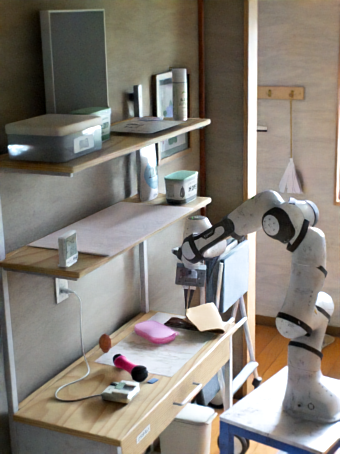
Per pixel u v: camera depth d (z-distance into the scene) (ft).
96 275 9.597
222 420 8.744
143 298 10.572
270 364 14.217
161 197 9.943
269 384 9.454
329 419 8.577
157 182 9.916
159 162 10.679
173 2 10.736
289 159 14.814
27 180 8.122
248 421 8.631
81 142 7.335
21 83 7.866
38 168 7.093
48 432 7.955
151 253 10.904
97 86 8.656
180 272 9.810
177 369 8.930
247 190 11.884
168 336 9.589
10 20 7.610
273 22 14.268
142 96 10.202
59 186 8.669
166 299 11.504
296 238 8.277
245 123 11.619
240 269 11.344
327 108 14.254
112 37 9.371
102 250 7.789
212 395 11.646
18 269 7.506
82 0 8.708
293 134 14.654
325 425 8.514
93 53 8.515
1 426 8.145
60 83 8.013
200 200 9.747
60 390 8.518
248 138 11.664
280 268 15.476
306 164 14.697
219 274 10.739
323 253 8.324
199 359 9.183
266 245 15.477
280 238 8.313
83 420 7.891
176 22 10.881
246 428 8.562
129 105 9.914
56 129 7.000
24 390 8.456
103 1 9.106
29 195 8.180
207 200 9.784
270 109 14.719
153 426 8.301
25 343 8.384
